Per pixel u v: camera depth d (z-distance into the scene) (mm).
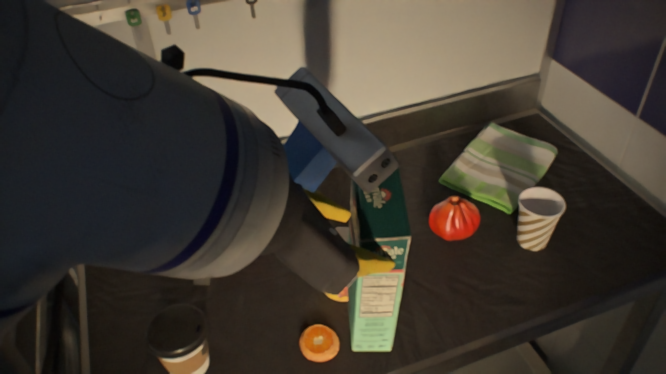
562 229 1065
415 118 1263
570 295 949
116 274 1028
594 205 1111
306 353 877
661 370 1283
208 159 246
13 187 188
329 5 1068
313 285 335
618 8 1129
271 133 303
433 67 1247
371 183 316
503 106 1340
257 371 865
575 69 1290
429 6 1148
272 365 872
